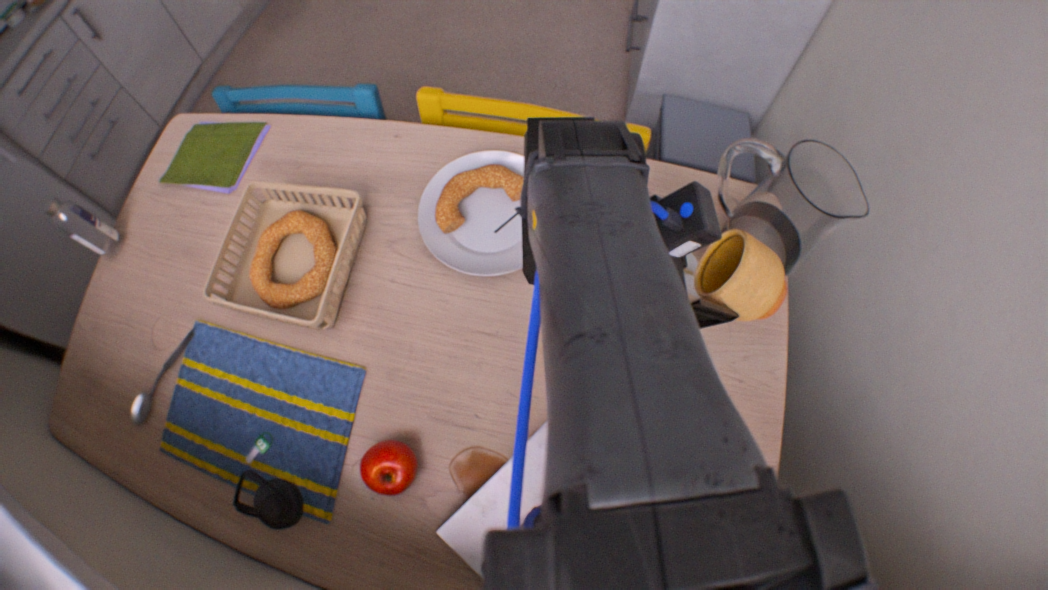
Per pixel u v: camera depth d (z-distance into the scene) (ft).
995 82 1.091
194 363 1.799
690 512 0.282
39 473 1.191
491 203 2.042
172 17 4.398
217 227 2.060
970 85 1.247
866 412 1.856
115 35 3.604
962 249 1.342
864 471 1.743
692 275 1.628
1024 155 0.980
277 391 1.760
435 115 2.334
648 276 0.490
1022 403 0.917
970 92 1.253
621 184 0.640
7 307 2.839
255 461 1.653
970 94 1.255
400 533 1.582
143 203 2.143
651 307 0.454
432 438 1.712
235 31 5.945
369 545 1.562
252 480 1.539
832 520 0.253
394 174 2.129
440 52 5.699
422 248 1.989
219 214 2.087
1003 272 1.097
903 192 1.786
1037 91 0.871
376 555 1.548
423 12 6.057
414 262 1.967
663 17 3.125
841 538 0.242
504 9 6.027
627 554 0.263
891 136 1.890
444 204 1.928
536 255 0.674
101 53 3.503
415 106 5.348
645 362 0.400
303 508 1.589
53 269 3.440
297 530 1.573
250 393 1.755
